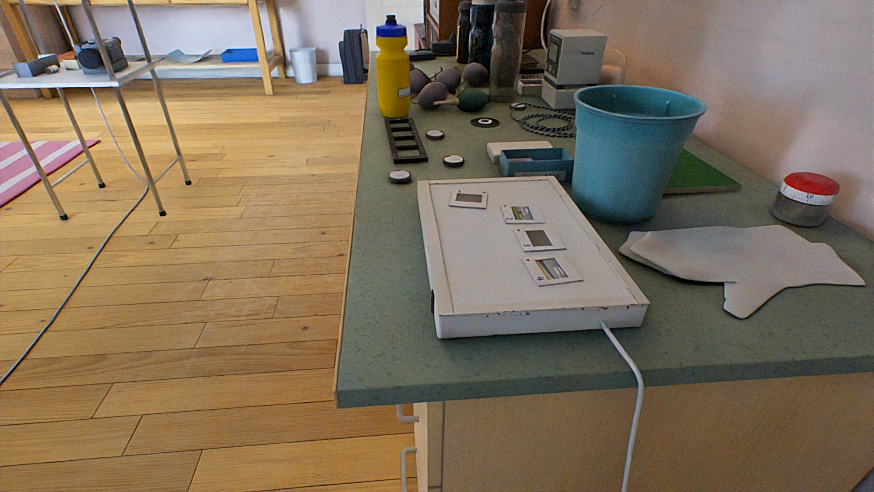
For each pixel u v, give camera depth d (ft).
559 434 1.641
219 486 3.531
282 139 9.947
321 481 3.560
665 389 1.551
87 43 6.207
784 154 2.533
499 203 2.048
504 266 1.641
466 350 1.449
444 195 2.115
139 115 11.360
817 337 1.499
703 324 1.549
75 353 4.694
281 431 3.929
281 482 3.555
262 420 4.021
